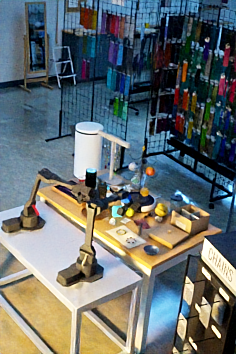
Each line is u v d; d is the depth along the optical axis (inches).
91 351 134.93
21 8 329.94
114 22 220.41
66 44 358.32
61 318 145.60
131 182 160.37
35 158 243.78
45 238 131.61
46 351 126.46
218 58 209.02
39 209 144.76
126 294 157.51
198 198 218.91
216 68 211.94
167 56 230.72
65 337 138.89
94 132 216.81
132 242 128.89
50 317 145.63
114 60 225.75
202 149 229.25
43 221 138.40
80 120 296.12
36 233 133.42
